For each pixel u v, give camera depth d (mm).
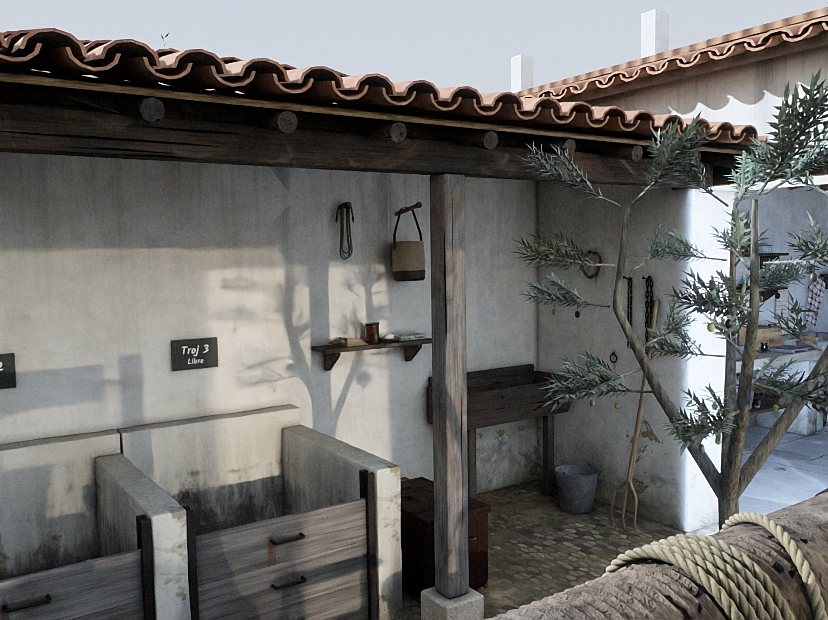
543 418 5386
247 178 4334
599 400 5211
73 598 2837
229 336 4334
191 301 4198
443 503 3455
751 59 4014
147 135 2584
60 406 3854
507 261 5478
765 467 6008
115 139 2527
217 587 3154
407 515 3783
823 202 7849
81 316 3883
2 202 3651
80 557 3823
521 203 5518
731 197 4697
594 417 5259
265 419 4341
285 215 4480
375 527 3551
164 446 4025
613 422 5120
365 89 2689
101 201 3902
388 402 4977
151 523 2951
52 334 3812
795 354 6698
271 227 4435
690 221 4523
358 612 3555
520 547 4471
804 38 3646
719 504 2280
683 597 566
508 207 5450
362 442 4883
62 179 3793
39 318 3774
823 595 618
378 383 4924
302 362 4607
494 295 5428
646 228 4794
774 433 2223
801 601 606
